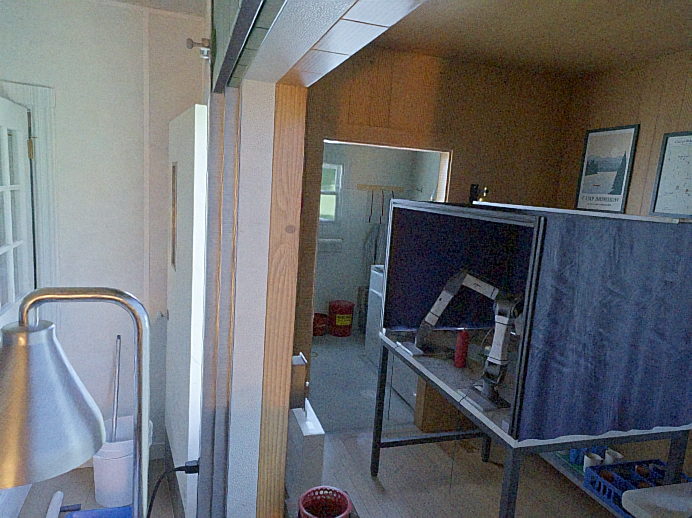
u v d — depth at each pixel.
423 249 2.909
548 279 1.638
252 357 0.981
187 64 2.715
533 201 3.556
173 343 2.541
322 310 5.910
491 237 3.038
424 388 3.565
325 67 0.751
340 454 3.223
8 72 2.483
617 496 2.550
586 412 1.795
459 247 2.982
